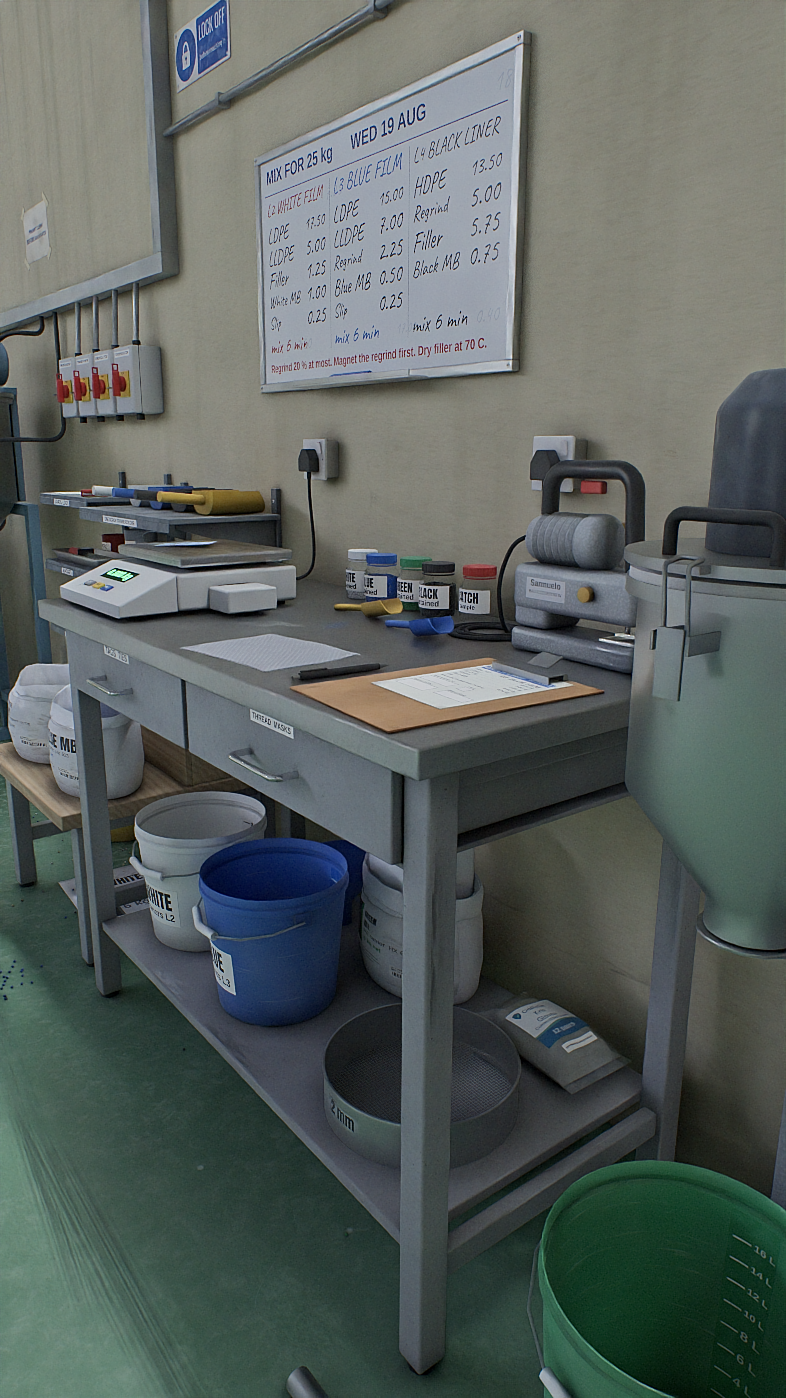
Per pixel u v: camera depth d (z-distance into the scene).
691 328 1.312
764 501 0.760
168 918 1.872
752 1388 1.118
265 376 2.193
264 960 1.593
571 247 1.454
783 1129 1.122
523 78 1.460
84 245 2.949
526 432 1.588
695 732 0.780
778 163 1.180
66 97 2.887
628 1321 1.181
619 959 1.602
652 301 1.355
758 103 1.188
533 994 1.793
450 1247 1.213
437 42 1.613
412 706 1.082
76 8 2.734
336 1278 1.365
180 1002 1.714
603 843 1.591
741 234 1.233
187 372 2.528
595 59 1.368
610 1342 1.182
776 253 1.199
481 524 1.709
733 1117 1.461
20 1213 1.478
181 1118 1.691
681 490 1.365
